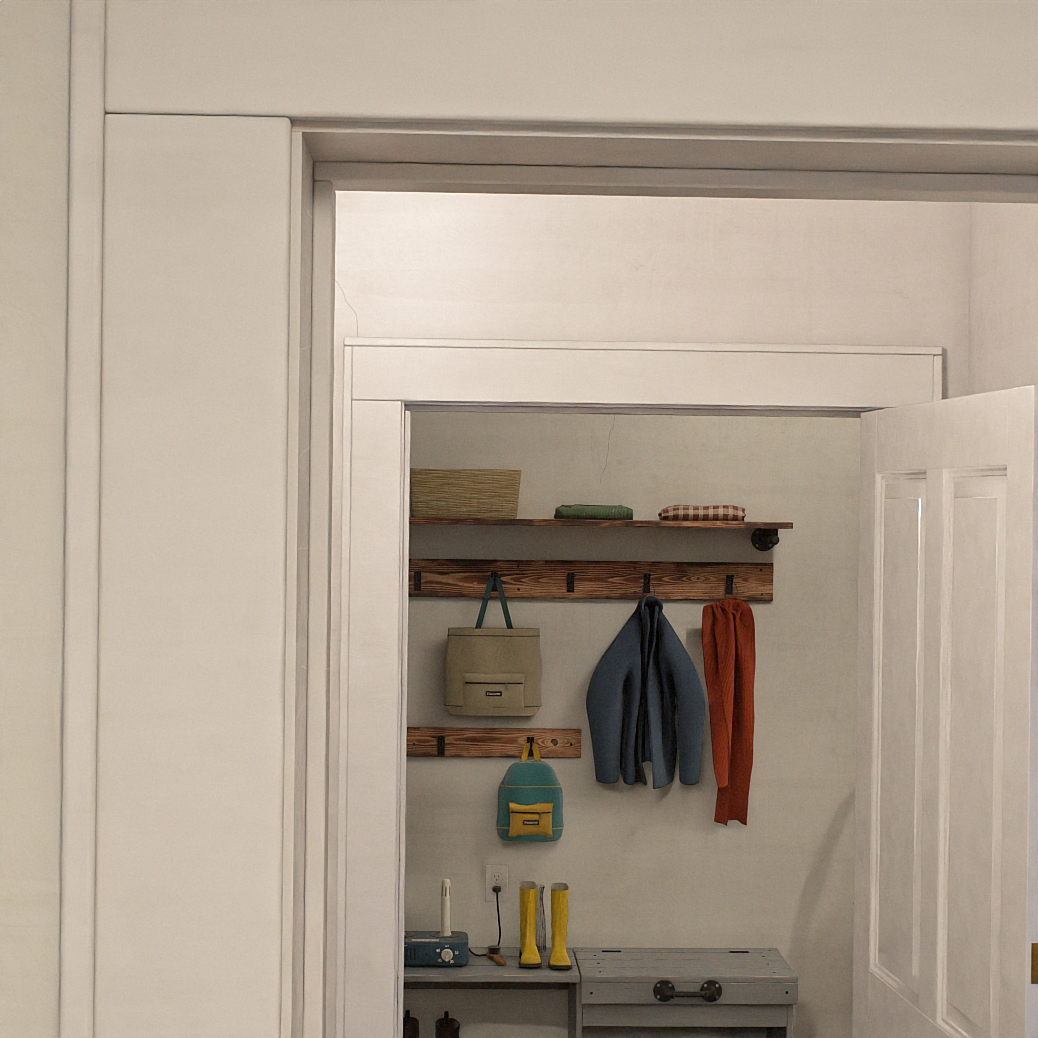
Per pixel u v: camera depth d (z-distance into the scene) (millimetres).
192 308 1002
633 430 6223
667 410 3806
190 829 1004
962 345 3788
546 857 6221
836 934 6255
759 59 1012
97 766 1003
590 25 1009
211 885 1004
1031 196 1129
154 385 1002
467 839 6212
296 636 1022
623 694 6125
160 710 1003
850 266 3780
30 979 1016
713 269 3770
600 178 1110
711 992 5813
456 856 6211
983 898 3072
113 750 1002
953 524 3261
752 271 3773
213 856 1004
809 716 6248
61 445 1015
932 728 3321
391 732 3739
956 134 1031
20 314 1014
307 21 1004
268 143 1003
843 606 6250
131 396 1002
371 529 3735
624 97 1010
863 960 3708
